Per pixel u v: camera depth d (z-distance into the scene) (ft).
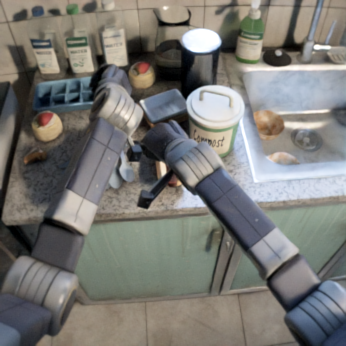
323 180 2.923
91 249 3.381
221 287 4.654
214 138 2.802
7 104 3.180
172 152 2.084
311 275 1.610
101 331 4.800
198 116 2.706
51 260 1.601
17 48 3.645
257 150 3.085
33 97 3.475
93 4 3.352
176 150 2.080
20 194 2.826
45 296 1.459
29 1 3.231
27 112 3.355
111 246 3.360
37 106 3.302
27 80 4.001
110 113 1.831
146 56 3.835
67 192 1.615
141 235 3.225
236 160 3.034
